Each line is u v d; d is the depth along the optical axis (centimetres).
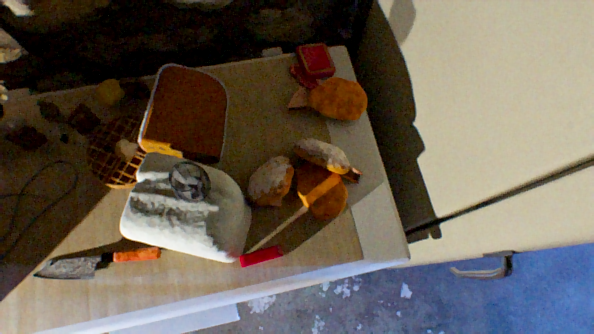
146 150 72.7
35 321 64.9
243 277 69.7
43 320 65.1
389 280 154.5
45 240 69.7
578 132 39.4
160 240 58.7
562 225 44.4
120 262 69.3
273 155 78.3
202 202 59.4
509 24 46.4
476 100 56.5
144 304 67.1
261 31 99.6
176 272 69.3
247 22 96.7
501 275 62.7
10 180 73.2
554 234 46.4
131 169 74.2
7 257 68.3
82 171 74.7
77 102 79.8
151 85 82.2
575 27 37.2
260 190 66.6
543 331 151.0
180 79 73.8
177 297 67.8
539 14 41.4
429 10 64.6
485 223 60.5
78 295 66.9
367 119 82.8
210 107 74.0
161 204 59.1
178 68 74.4
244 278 69.7
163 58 102.7
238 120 80.5
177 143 69.8
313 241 72.8
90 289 67.3
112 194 73.5
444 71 63.9
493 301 154.0
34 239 69.7
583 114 38.4
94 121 76.8
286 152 78.7
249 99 82.4
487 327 150.3
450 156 67.6
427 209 81.8
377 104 100.3
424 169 79.4
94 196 73.1
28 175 73.7
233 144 78.6
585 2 35.5
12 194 71.8
